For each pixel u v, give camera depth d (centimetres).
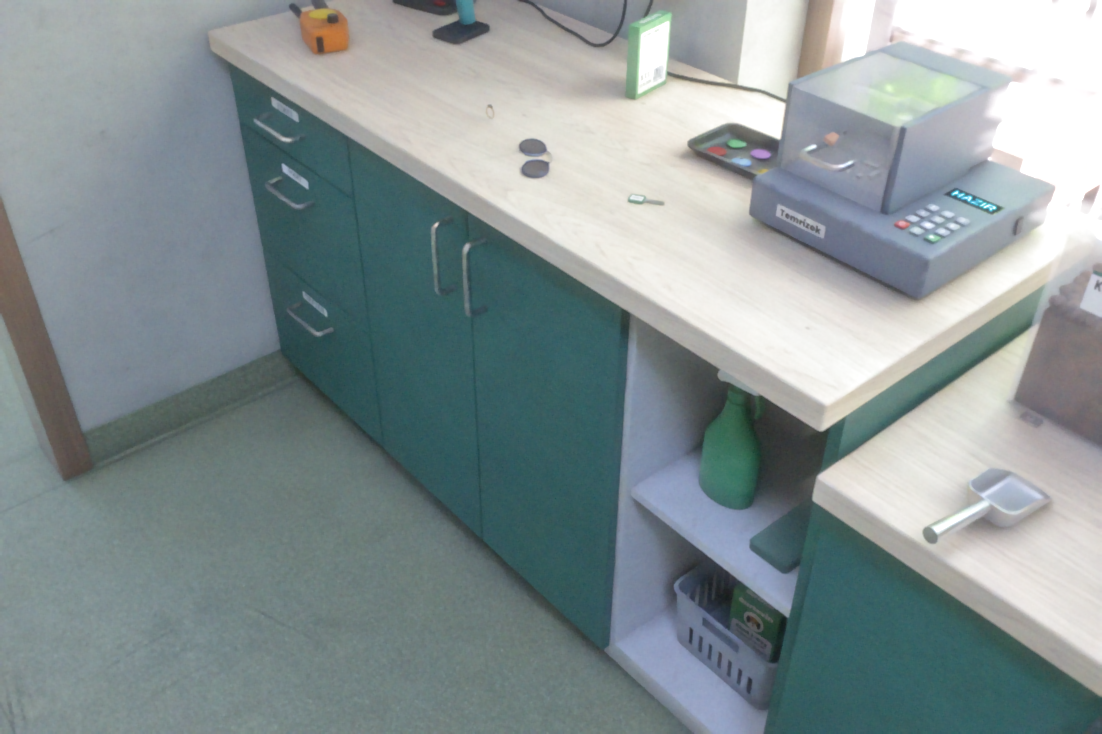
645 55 178.4
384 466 240.8
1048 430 128.5
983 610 110.3
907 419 130.1
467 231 166.8
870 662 132.3
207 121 219.1
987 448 125.9
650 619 191.5
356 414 234.5
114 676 195.4
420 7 216.0
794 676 146.0
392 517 228.0
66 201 207.8
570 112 177.4
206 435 249.0
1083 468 123.2
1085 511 117.6
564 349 158.4
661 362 154.1
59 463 233.2
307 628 204.4
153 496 232.8
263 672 196.3
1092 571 110.6
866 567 126.0
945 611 118.8
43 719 188.1
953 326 129.1
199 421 253.0
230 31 207.0
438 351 191.0
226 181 228.5
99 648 200.4
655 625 190.4
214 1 208.1
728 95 183.3
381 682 194.6
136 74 204.9
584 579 182.3
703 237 145.0
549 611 207.9
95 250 216.5
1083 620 105.5
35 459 242.2
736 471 156.4
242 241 238.3
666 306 131.6
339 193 196.9
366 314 209.1
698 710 176.4
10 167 197.8
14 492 233.7
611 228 146.8
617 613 182.4
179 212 224.8
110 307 224.7
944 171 140.2
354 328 216.4
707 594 188.7
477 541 222.6
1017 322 143.7
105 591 211.4
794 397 119.7
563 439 169.1
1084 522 116.3
